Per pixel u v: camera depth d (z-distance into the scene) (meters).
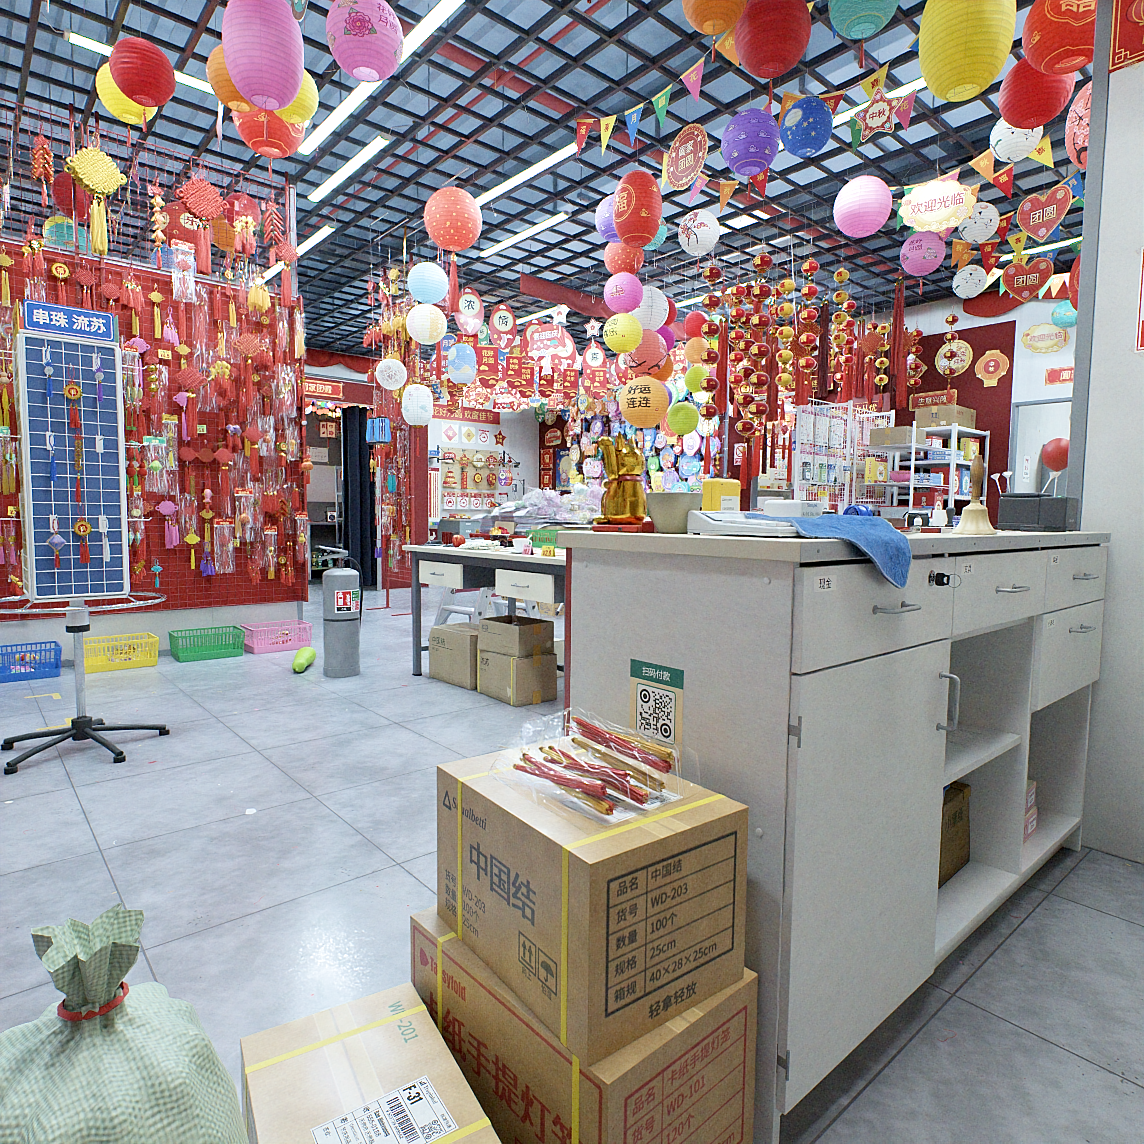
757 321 5.426
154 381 4.362
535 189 5.194
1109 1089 1.200
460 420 11.953
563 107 4.455
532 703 3.581
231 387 4.782
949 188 4.151
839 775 1.078
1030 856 1.818
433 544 4.171
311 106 3.469
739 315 5.596
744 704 1.058
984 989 1.451
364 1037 1.026
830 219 5.673
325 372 10.424
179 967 1.491
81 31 5.107
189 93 5.851
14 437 2.639
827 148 5.187
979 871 1.737
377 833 2.124
